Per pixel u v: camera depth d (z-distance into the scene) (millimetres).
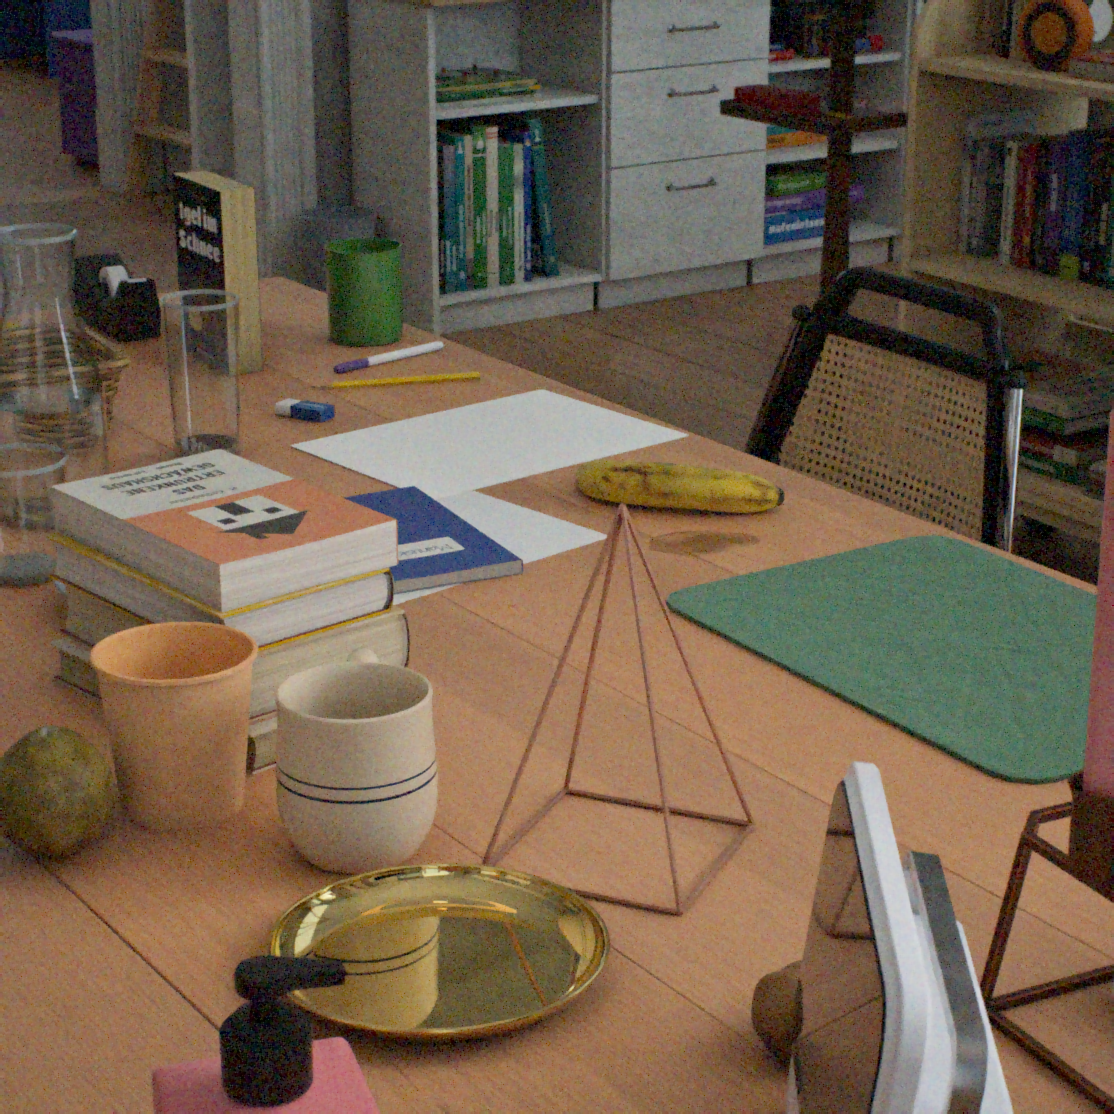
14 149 8113
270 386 2333
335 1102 881
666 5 5674
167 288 6098
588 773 1469
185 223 2399
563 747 1507
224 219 2321
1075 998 1208
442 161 5492
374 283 2460
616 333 5638
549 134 5881
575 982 1220
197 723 1368
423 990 1215
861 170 6402
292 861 1356
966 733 1517
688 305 5910
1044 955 1251
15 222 6915
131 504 1544
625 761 1486
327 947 1258
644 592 1776
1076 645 1662
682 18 5711
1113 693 1058
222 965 1242
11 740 1518
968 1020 898
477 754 1496
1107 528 1038
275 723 1473
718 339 5581
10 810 1324
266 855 1363
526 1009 1197
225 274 2338
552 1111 1110
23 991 1217
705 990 1216
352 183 5789
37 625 1713
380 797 1312
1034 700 1568
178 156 7402
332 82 5682
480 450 2121
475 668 1633
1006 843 1376
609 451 2118
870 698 1572
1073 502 3698
